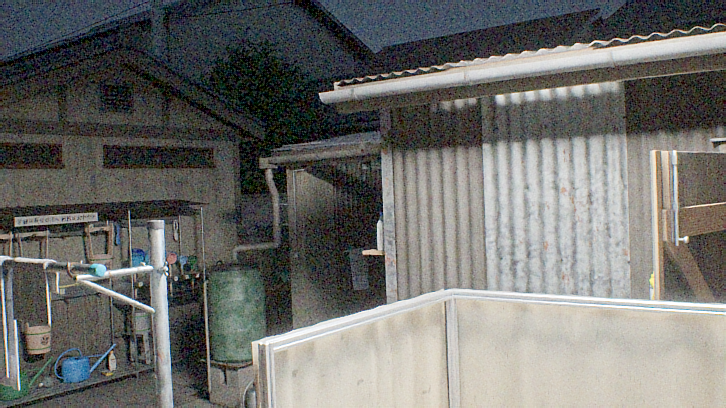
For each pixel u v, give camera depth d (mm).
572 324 2369
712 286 2530
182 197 7887
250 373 5887
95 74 7019
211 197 8231
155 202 7299
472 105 3451
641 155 2972
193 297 7984
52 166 6594
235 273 5823
